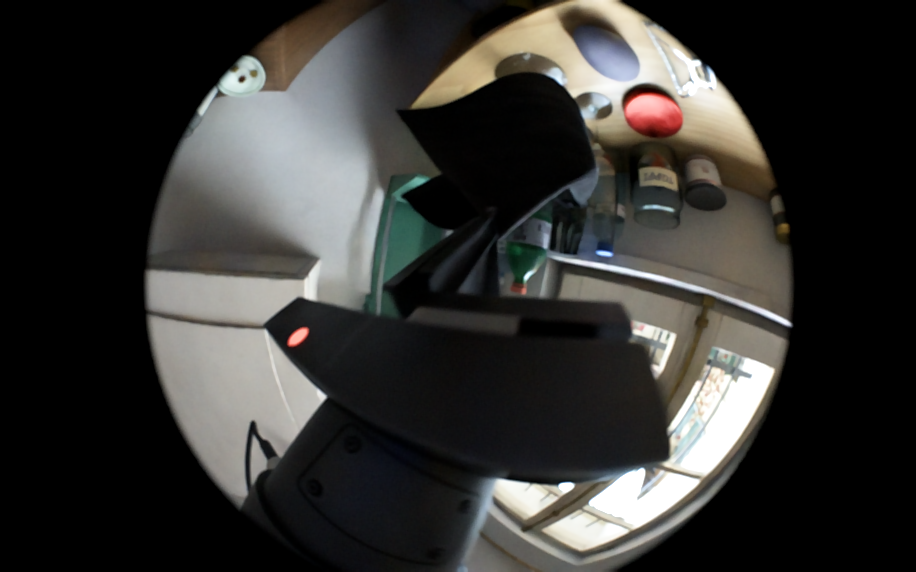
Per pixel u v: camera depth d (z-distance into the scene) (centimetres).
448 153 10.6
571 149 8.8
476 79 16.3
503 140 10.4
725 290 11.7
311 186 22.3
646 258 26.7
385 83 22.1
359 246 31.0
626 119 13.7
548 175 9.1
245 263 11.3
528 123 9.4
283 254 22.0
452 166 10.6
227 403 5.9
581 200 13.7
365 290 33.5
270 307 10.8
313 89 13.9
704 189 11.0
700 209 15.5
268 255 18.9
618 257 28.8
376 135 26.3
